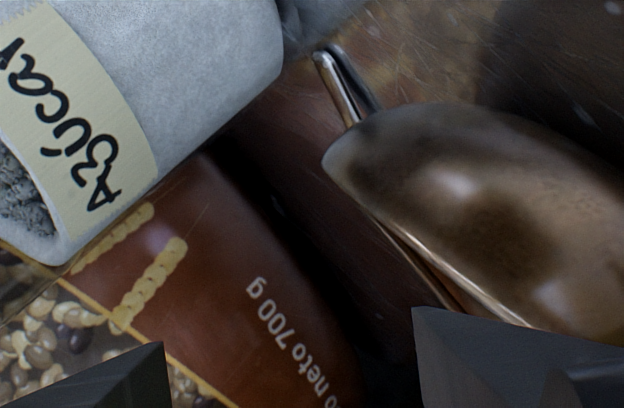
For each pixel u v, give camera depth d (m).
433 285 0.430
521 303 0.327
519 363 0.136
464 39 0.392
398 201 0.346
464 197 0.343
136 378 0.158
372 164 0.358
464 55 0.397
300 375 0.556
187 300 0.538
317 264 0.574
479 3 0.375
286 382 0.552
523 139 0.358
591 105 0.367
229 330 0.543
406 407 0.598
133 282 0.534
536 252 0.333
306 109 0.493
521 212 0.339
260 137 0.537
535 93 0.382
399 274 0.521
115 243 0.535
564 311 0.326
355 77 0.452
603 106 0.363
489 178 0.345
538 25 0.362
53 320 0.525
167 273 0.537
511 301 0.327
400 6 0.405
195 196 0.549
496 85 0.394
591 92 0.363
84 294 0.529
